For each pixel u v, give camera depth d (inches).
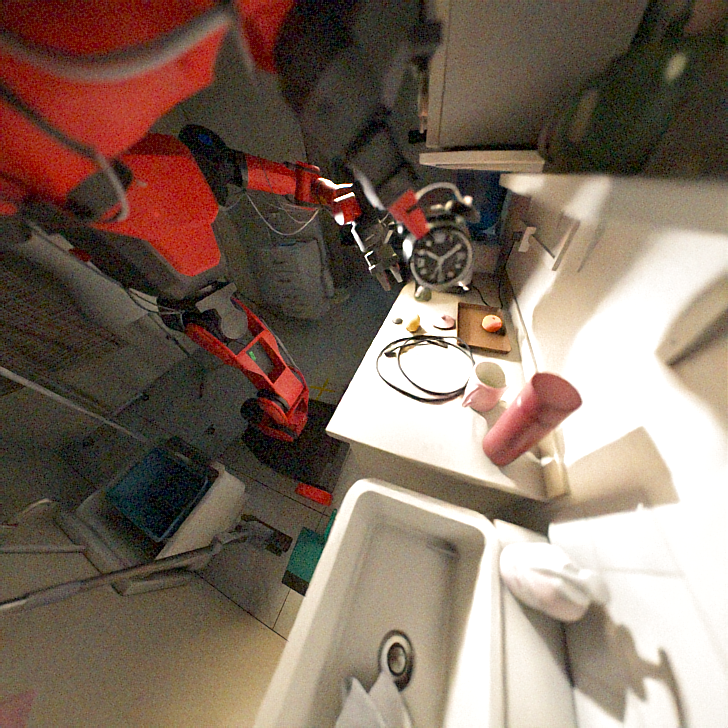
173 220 14.73
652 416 8.10
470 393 16.06
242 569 32.71
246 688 17.70
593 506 9.70
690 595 5.49
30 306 25.20
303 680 9.57
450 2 12.15
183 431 52.64
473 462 15.09
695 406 6.67
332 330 83.95
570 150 8.53
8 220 7.20
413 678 11.09
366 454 21.10
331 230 81.14
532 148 18.05
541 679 8.37
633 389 9.22
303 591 30.65
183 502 35.76
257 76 7.44
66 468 43.26
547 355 18.01
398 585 14.29
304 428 45.87
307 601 10.74
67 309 28.42
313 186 24.16
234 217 79.02
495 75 13.70
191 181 15.30
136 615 19.47
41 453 43.20
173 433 52.23
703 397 6.49
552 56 12.28
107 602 19.15
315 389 62.24
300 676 9.36
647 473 7.78
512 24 11.95
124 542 26.75
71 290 35.19
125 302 41.60
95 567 22.36
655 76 6.15
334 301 78.54
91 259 16.25
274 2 5.10
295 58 5.79
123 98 5.31
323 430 45.42
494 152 15.64
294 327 86.88
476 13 12.10
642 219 3.54
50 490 32.11
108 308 39.28
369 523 16.94
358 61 6.23
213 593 29.40
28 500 26.88
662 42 5.70
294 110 7.20
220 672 18.06
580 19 10.99
